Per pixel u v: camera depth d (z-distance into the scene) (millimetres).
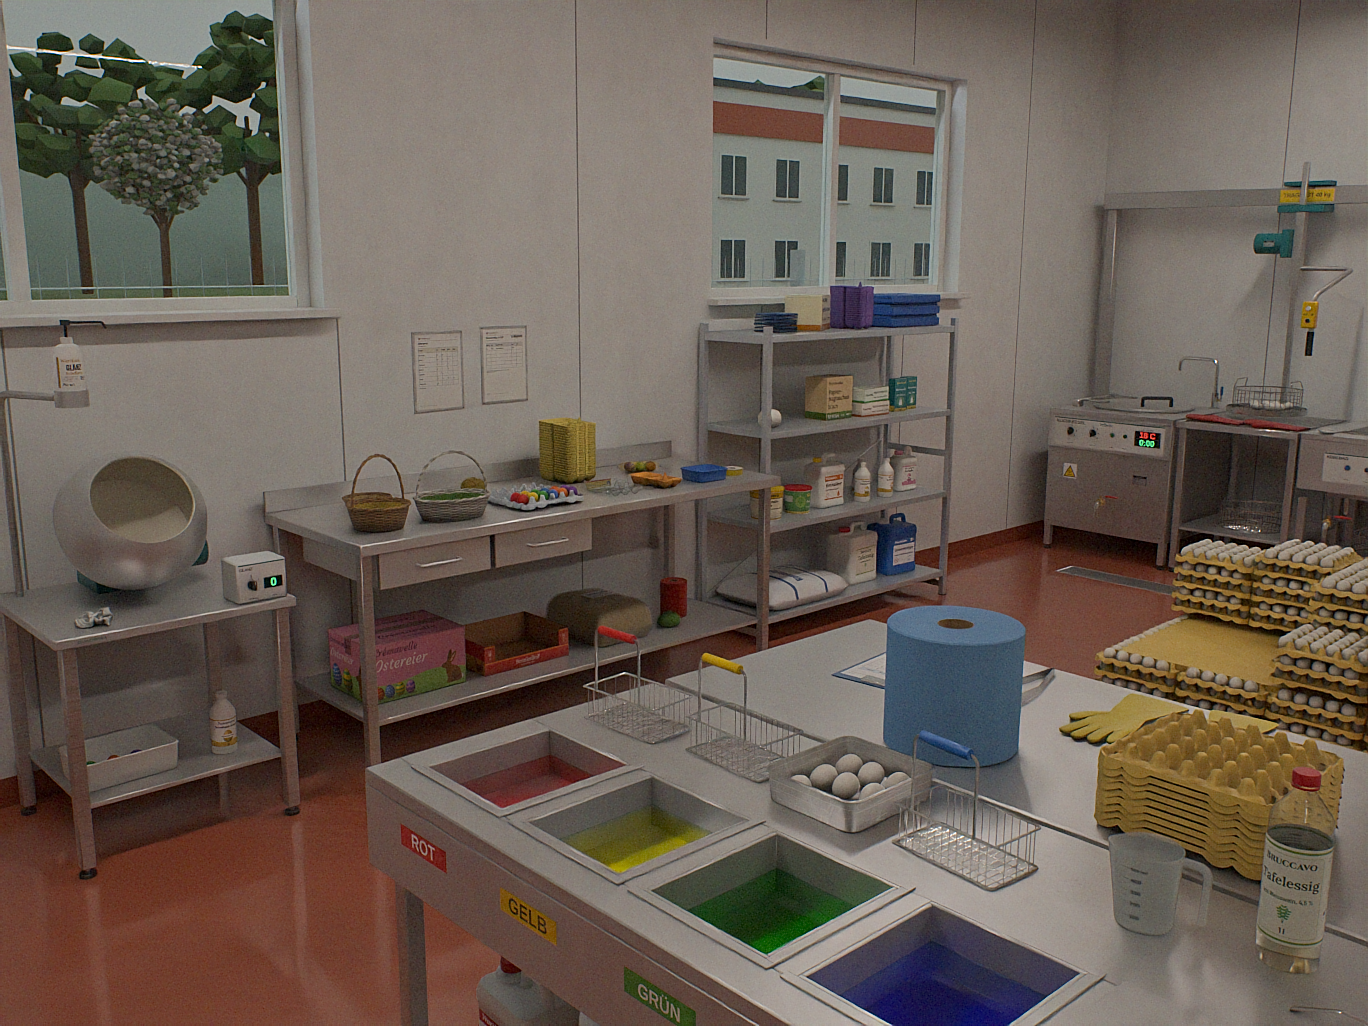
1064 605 6668
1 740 4133
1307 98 7293
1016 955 1727
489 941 2058
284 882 3681
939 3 6835
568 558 5650
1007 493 8026
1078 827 2083
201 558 4260
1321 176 7293
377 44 4662
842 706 2640
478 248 5089
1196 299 7929
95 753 3972
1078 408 7760
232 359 4467
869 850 1999
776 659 2946
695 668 5615
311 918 3482
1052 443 7826
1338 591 4137
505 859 1987
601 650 5085
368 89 4664
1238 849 1907
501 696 5245
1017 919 1792
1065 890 1875
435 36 4817
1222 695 4180
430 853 2166
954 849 2004
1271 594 4620
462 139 4964
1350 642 4017
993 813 2134
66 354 3667
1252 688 4095
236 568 3866
